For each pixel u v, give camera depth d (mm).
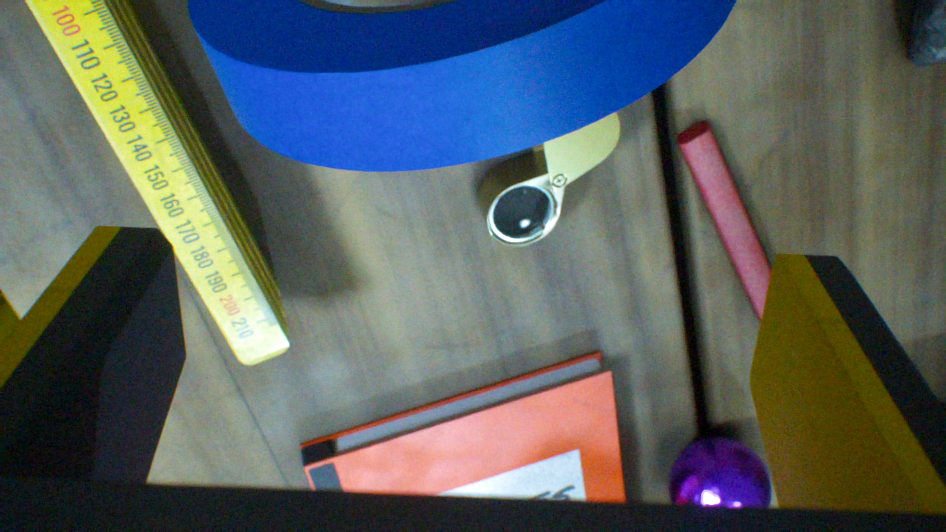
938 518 72
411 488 433
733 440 470
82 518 69
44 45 308
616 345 437
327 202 363
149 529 68
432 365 417
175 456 408
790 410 126
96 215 343
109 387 111
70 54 276
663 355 447
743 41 370
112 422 112
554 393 424
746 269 421
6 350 105
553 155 354
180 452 407
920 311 475
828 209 425
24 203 334
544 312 417
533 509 71
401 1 330
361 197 365
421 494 72
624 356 442
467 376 425
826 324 117
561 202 368
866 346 113
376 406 421
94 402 107
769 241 427
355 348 402
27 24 304
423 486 434
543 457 444
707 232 415
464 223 383
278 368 397
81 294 116
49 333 109
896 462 95
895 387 106
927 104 409
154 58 308
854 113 402
